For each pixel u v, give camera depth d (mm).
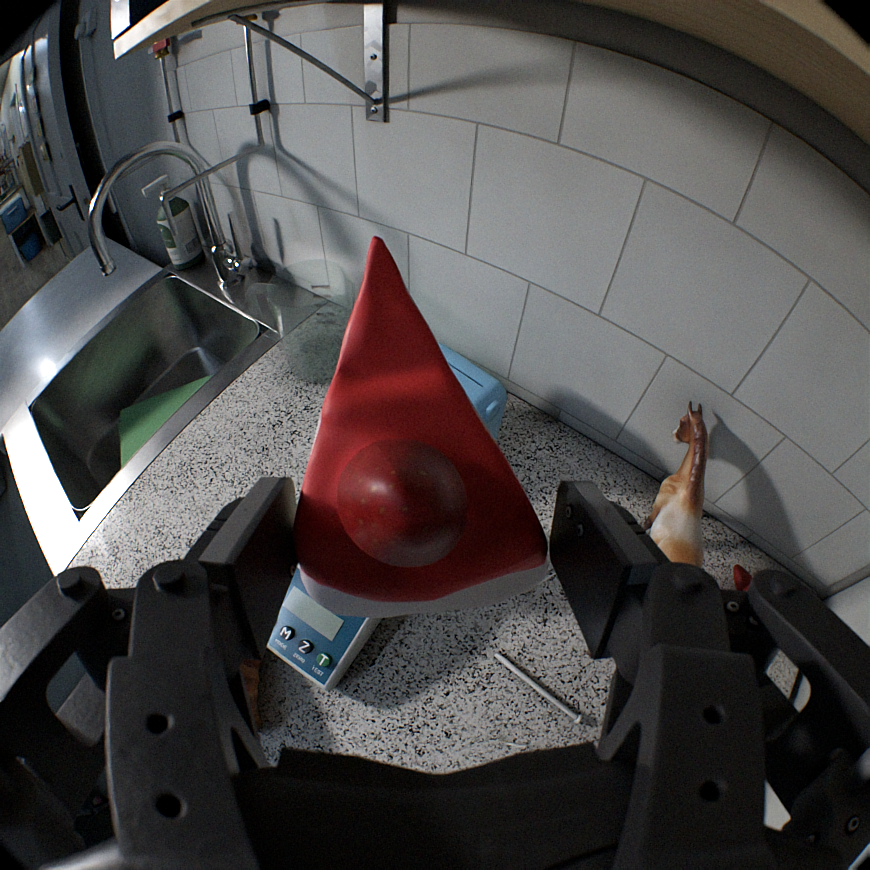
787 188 175
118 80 418
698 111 179
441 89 276
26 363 593
